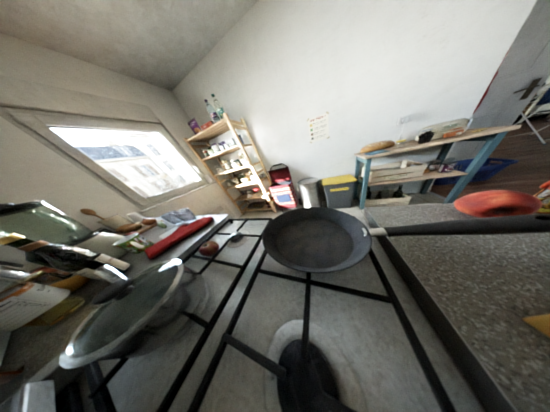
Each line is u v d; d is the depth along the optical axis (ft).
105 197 3.033
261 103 4.245
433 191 4.646
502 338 0.371
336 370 0.445
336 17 2.718
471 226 0.514
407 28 2.577
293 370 0.447
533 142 5.929
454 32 2.469
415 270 0.591
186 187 4.886
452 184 4.713
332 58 3.131
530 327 0.375
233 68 3.810
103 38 2.691
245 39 3.322
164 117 4.461
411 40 2.658
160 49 3.240
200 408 0.461
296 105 4.010
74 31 2.459
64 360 0.453
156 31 2.846
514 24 2.264
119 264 1.216
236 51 3.531
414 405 0.364
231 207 7.083
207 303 0.828
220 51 3.625
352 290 0.593
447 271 0.553
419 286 0.553
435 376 0.350
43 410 0.479
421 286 0.540
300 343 0.505
